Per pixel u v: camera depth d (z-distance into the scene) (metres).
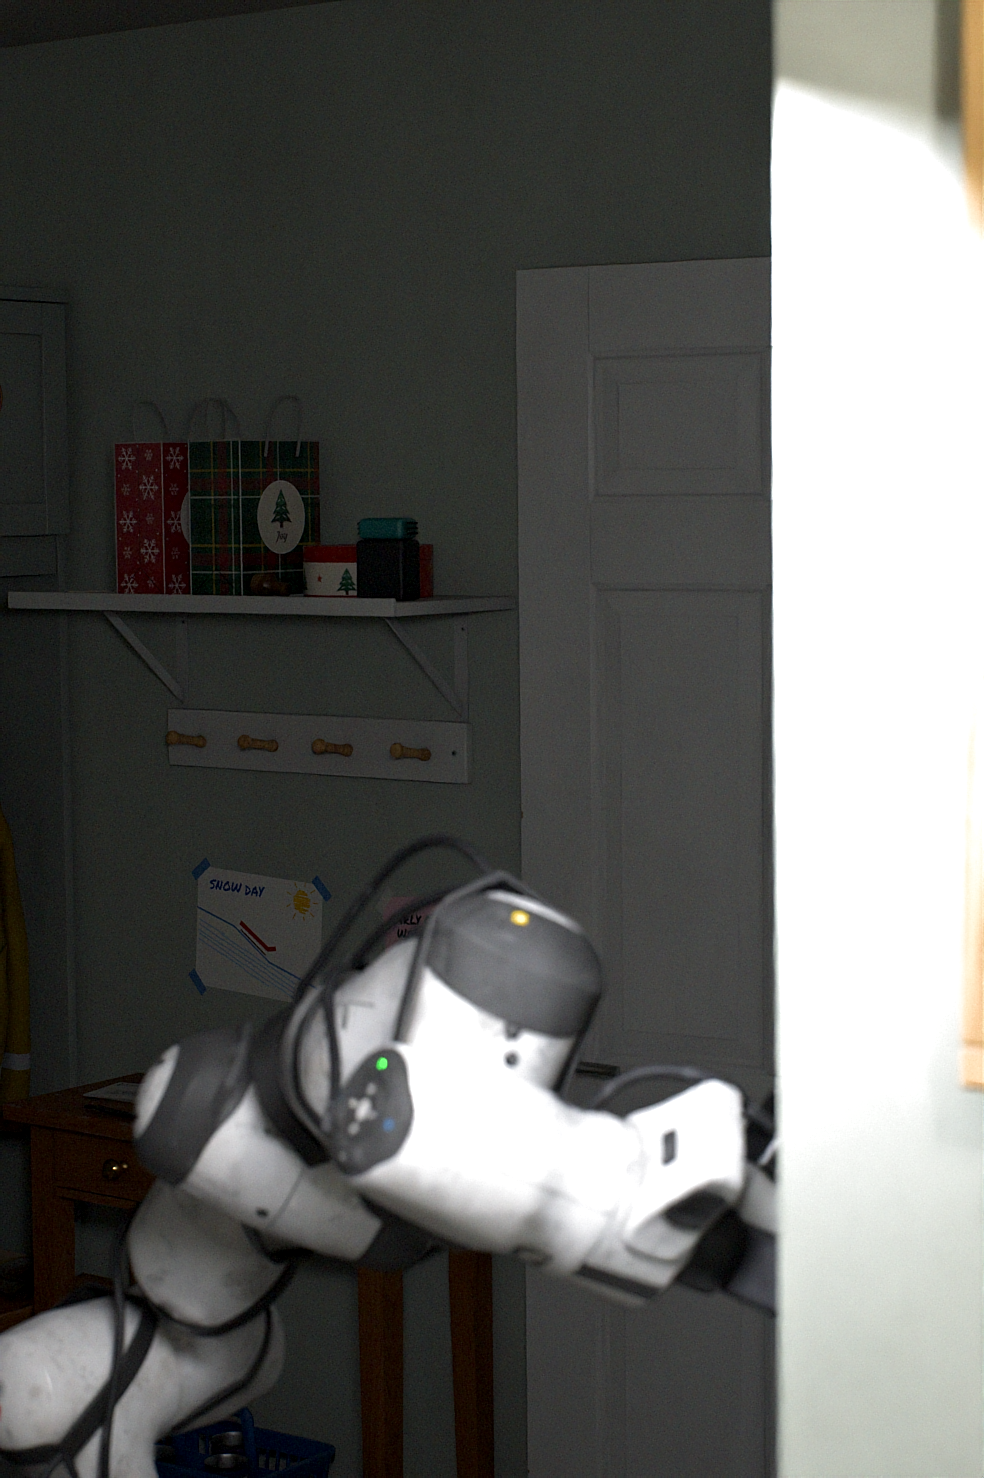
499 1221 1.498
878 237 1.153
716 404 3.962
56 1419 2.112
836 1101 1.193
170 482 4.451
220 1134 1.931
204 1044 1.950
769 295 3.910
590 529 4.068
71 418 4.862
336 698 4.561
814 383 1.175
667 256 4.136
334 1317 4.656
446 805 4.446
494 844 4.396
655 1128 1.538
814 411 1.176
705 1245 1.550
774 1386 4.031
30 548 4.796
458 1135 1.484
